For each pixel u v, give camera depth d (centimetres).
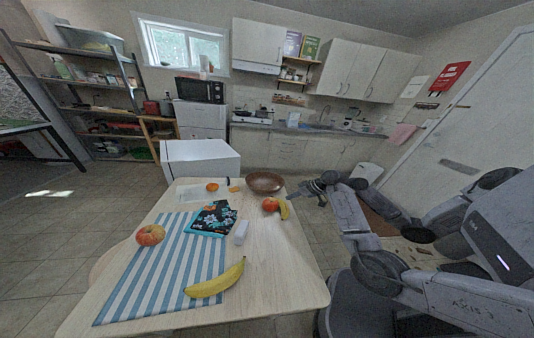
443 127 153.8
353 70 174.8
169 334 70.0
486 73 128.3
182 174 92.8
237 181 88.8
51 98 156.8
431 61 166.8
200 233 53.9
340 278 84.7
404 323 65.1
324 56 169.8
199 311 35.7
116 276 40.1
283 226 61.9
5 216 119.7
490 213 37.1
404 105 191.5
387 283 30.3
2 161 185.2
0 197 135.8
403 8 134.1
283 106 220.5
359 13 149.2
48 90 163.6
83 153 201.5
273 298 39.6
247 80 194.3
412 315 63.7
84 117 183.8
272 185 87.2
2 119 138.1
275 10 156.6
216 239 53.0
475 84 134.4
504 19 120.8
